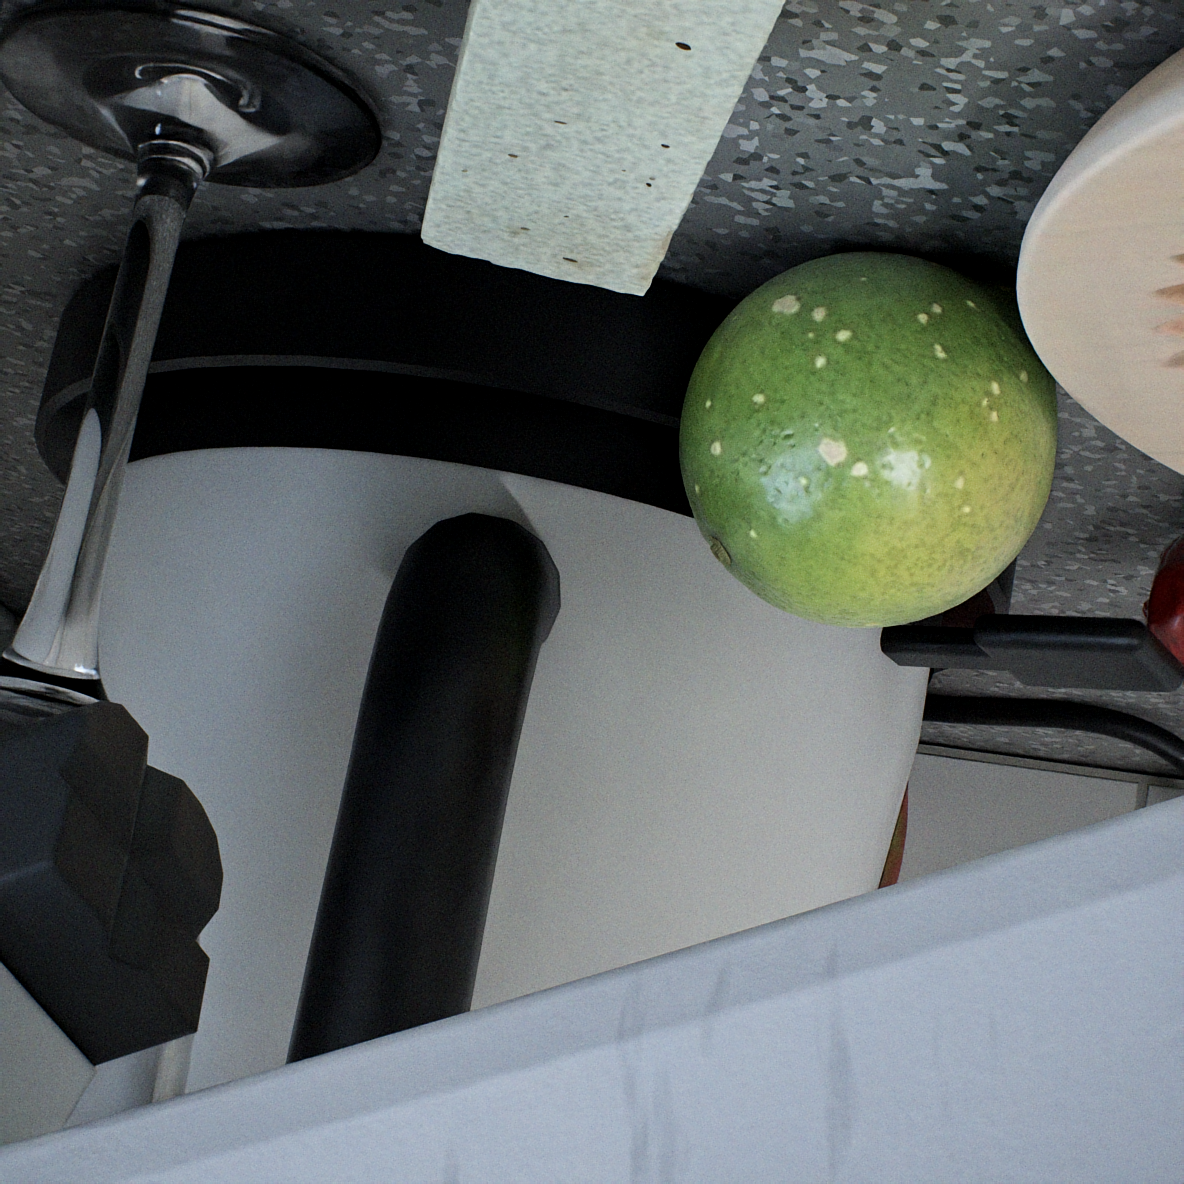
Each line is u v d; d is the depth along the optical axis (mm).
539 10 284
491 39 292
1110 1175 117
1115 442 490
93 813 192
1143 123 333
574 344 452
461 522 416
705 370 420
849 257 419
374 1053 143
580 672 454
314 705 455
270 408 471
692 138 306
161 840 197
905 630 488
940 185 405
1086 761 707
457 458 459
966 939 130
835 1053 128
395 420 462
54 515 666
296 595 460
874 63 373
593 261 345
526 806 450
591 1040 136
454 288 454
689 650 461
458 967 385
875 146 397
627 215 330
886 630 489
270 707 457
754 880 467
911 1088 125
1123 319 386
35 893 184
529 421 460
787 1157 126
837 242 431
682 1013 135
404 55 397
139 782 196
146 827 197
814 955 134
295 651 458
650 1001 137
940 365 404
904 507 404
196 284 473
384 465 461
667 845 457
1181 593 500
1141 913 126
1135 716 651
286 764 454
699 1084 131
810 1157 125
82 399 507
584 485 459
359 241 460
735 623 465
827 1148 125
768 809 469
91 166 457
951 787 712
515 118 310
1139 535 535
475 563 404
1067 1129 120
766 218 428
